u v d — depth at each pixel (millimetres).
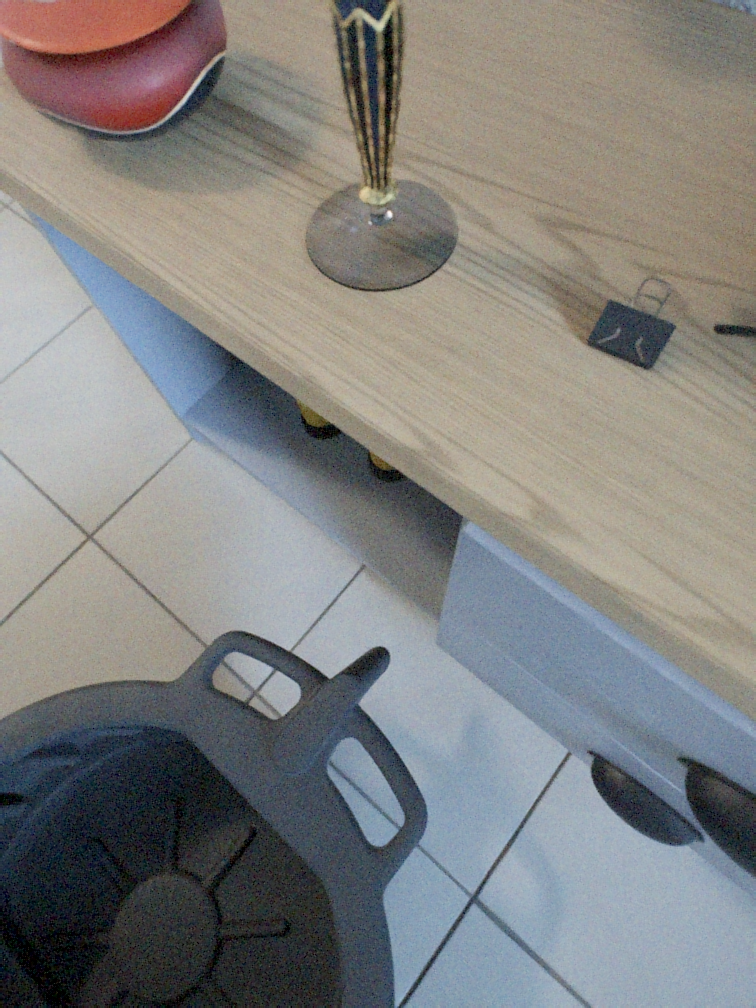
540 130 330
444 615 457
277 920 561
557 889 556
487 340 277
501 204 310
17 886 591
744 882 471
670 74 340
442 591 608
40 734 495
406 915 558
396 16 207
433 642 655
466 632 450
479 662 512
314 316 290
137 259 315
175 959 550
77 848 600
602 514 239
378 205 281
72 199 337
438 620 604
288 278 301
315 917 562
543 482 246
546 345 273
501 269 293
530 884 559
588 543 234
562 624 281
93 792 620
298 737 473
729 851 295
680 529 234
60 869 594
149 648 677
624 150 318
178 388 684
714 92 331
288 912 565
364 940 423
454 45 365
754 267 281
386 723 625
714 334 268
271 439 695
